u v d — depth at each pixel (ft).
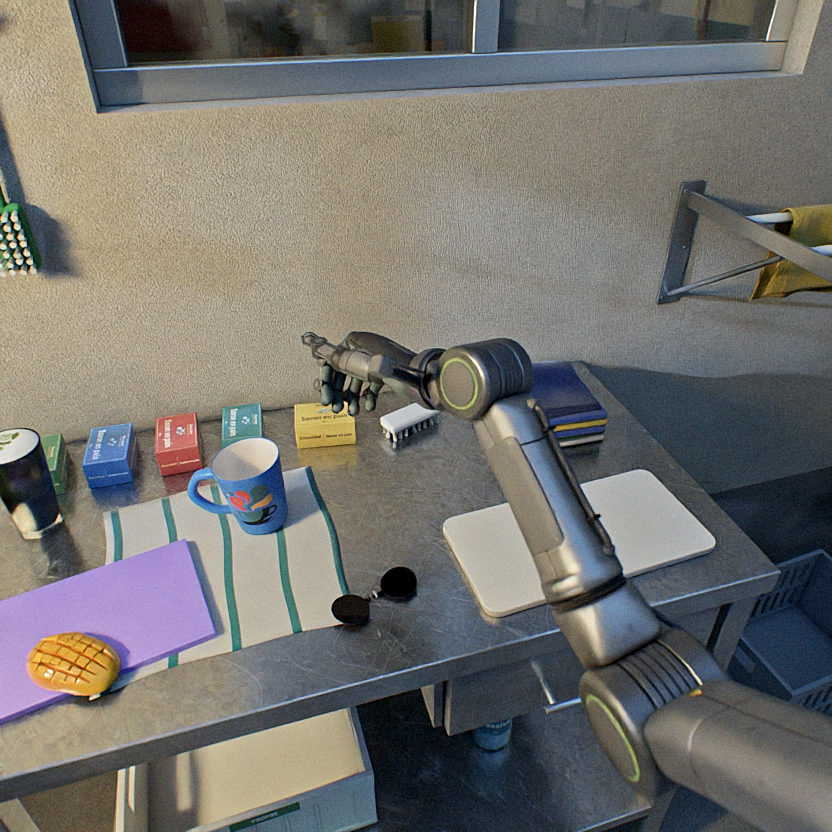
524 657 2.642
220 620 2.646
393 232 3.480
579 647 1.923
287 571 2.853
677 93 3.518
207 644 2.555
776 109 3.740
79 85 2.743
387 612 2.681
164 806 3.976
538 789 4.083
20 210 2.859
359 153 3.213
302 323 3.610
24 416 3.441
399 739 4.339
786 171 3.986
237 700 2.369
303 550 2.951
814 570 5.876
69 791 4.829
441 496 3.244
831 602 5.771
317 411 3.575
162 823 3.899
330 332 3.688
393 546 2.975
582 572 1.911
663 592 2.765
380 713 4.485
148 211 3.080
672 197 3.855
